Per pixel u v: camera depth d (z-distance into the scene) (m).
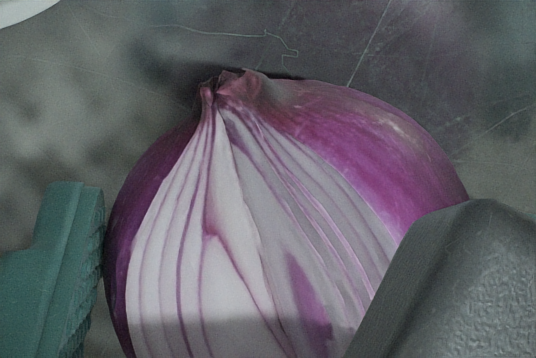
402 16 0.313
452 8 0.311
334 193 0.278
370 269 0.282
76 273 0.273
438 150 0.295
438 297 0.131
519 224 0.132
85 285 0.280
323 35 0.318
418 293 0.132
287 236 0.292
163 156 0.290
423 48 0.316
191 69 0.325
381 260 0.278
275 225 0.292
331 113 0.285
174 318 0.292
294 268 0.295
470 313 0.130
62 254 0.276
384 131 0.285
